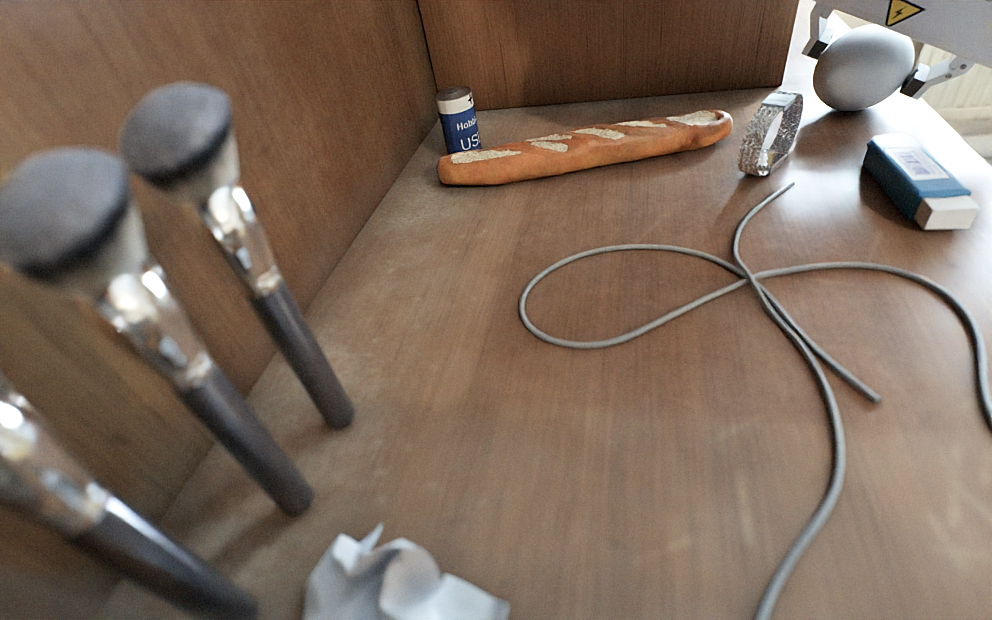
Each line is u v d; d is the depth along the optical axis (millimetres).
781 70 477
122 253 136
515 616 187
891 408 222
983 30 331
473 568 202
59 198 125
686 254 324
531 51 515
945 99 1472
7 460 114
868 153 354
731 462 217
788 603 175
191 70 252
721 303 287
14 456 115
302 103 338
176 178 161
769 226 331
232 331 284
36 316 189
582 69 516
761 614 172
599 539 202
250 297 204
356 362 302
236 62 281
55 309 195
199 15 256
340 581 204
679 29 473
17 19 180
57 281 129
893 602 170
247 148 291
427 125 543
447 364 288
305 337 225
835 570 180
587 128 428
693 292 298
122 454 223
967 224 293
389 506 229
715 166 398
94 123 207
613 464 226
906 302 265
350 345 314
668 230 346
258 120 299
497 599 192
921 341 245
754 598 178
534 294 320
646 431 235
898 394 227
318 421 273
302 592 206
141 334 150
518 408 257
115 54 215
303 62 337
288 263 329
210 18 262
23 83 182
